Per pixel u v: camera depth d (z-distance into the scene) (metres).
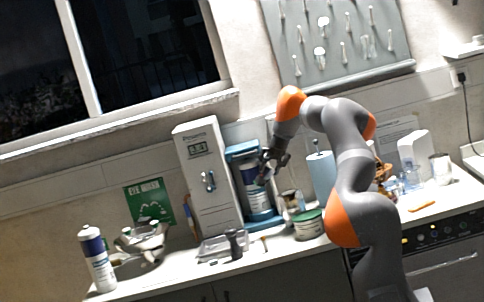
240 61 3.258
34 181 3.324
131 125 3.215
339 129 2.431
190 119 3.309
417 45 3.237
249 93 3.285
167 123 3.313
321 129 2.666
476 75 3.215
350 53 3.225
